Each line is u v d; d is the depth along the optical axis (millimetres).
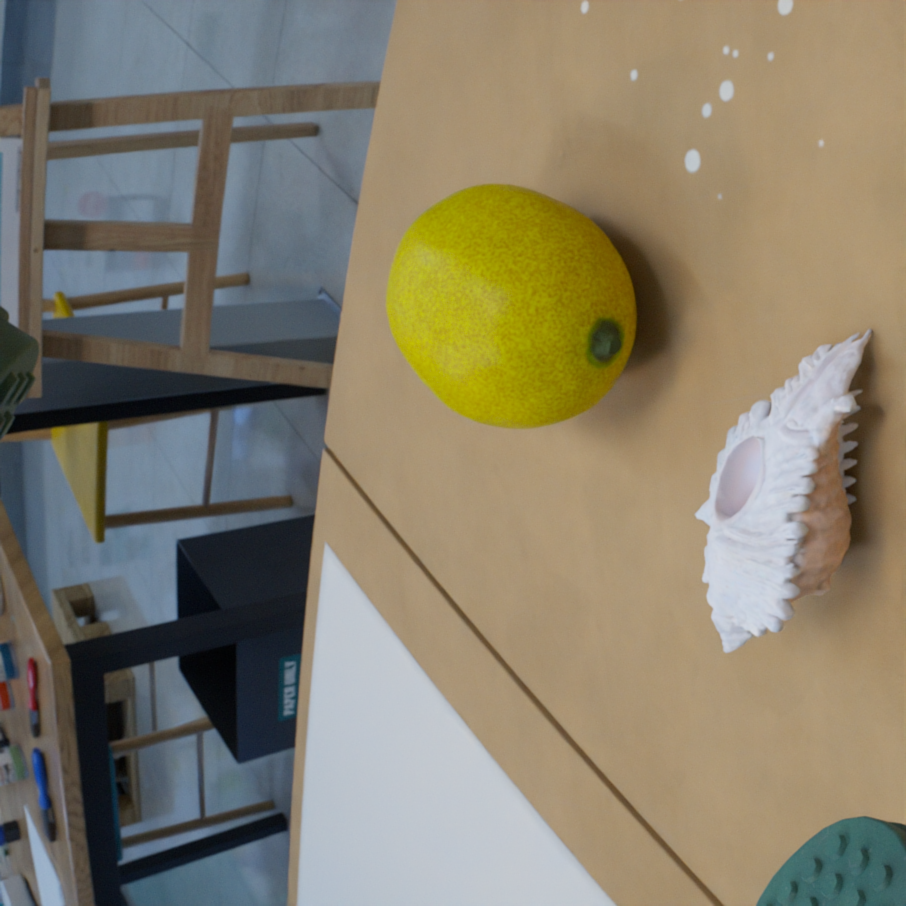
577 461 413
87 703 1520
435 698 516
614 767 431
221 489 2844
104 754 1588
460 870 533
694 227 354
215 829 3447
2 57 4120
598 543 413
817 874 127
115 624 3871
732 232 344
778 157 328
